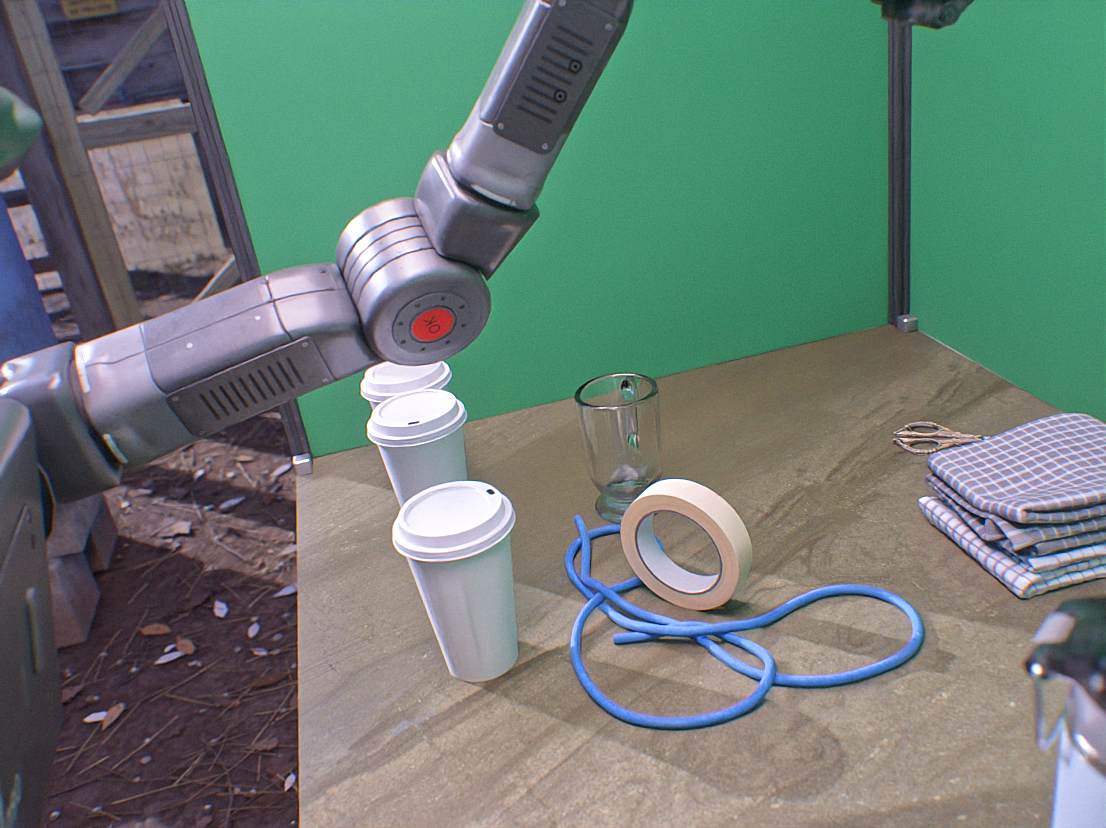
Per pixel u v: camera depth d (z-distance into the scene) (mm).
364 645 856
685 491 800
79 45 4778
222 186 1040
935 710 701
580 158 1139
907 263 1275
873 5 1154
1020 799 624
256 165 1056
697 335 1263
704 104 1150
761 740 698
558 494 1042
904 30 1158
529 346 1212
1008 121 1030
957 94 1102
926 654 753
